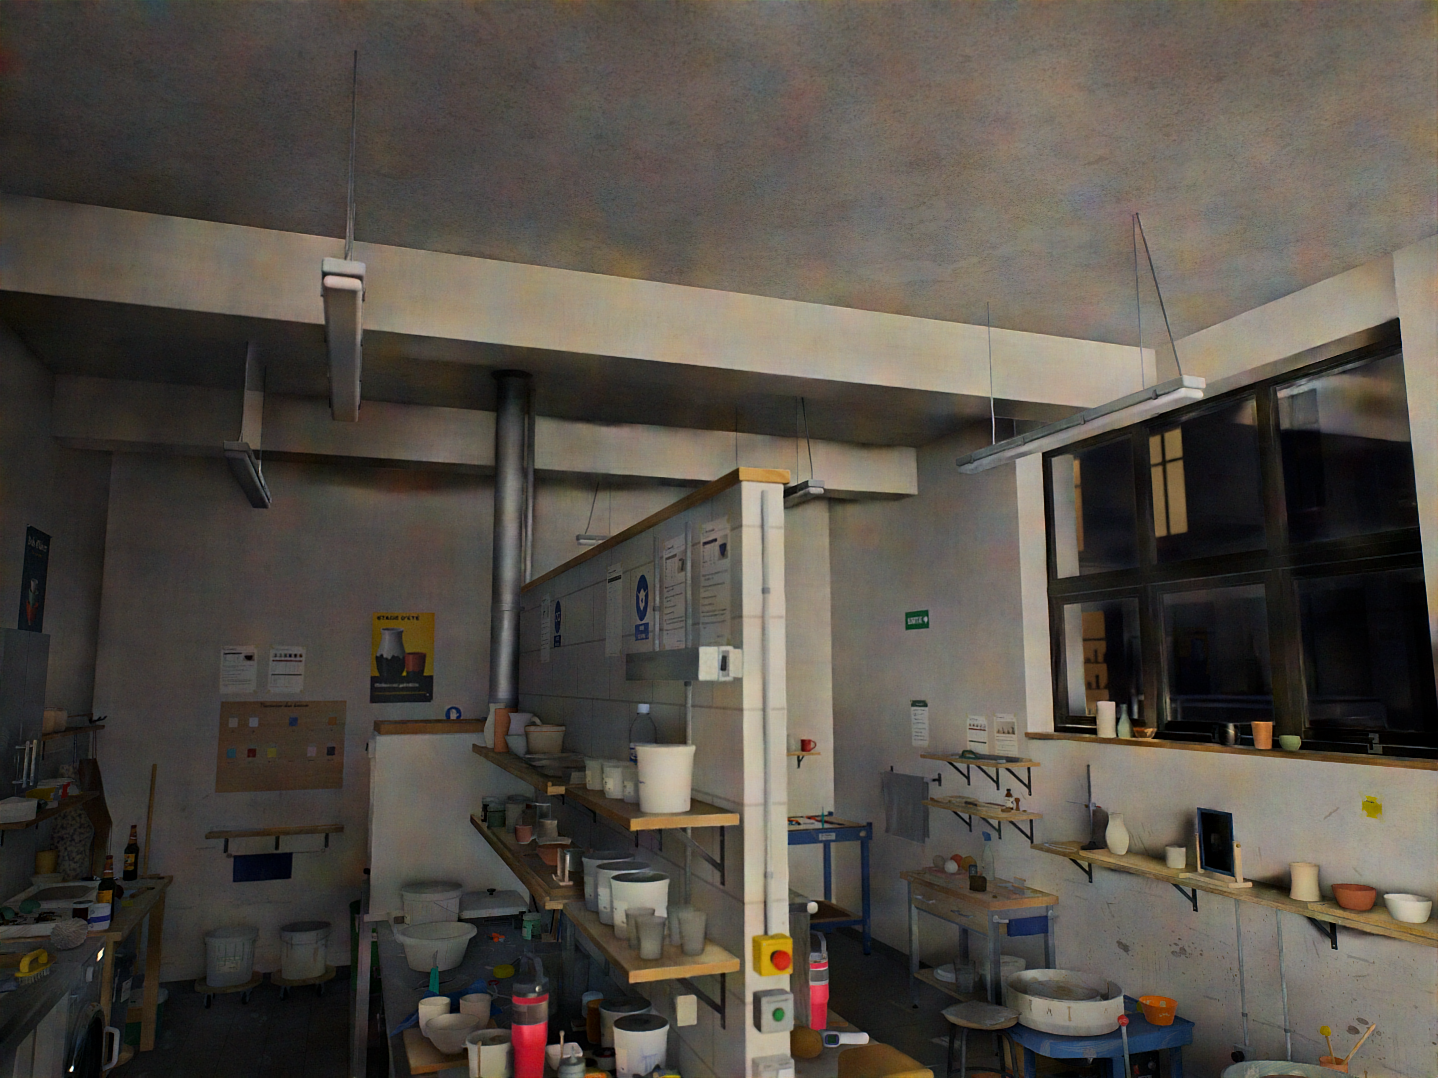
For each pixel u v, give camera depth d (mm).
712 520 2409
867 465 6606
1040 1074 4691
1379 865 3618
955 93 2671
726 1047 2175
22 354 4574
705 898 2341
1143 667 4982
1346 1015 3711
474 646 6905
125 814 6079
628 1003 2631
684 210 3332
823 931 7504
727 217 3384
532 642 4728
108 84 2619
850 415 5927
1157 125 2829
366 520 6770
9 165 3027
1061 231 3498
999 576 5824
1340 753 3854
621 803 2349
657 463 6109
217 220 3393
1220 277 3904
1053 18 2369
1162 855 4576
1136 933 4705
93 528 5948
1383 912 3454
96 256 3260
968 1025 4125
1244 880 4008
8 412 4427
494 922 3973
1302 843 3912
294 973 5944
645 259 3719
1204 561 4646
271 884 6298
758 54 2502
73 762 5418
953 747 6189
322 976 5965
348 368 2785
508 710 4072
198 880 6165
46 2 2302
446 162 3018
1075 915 5099
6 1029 2830
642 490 7463
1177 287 4002
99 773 5889
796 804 7561
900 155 2987
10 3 2305
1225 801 4262
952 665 6238
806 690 7708
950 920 5493
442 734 4443
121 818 6069
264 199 3246
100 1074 3901
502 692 4841
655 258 3711
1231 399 4550
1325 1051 3783
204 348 4697
